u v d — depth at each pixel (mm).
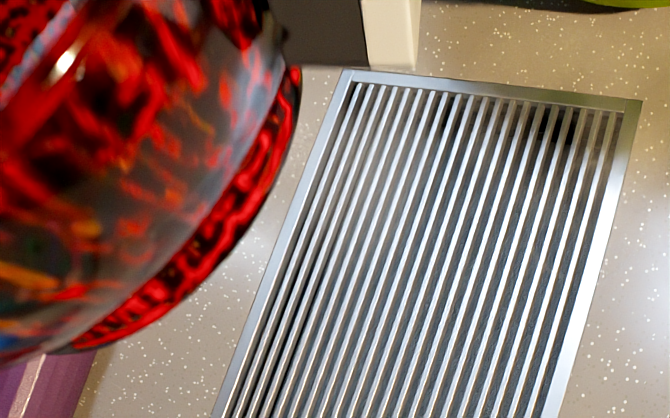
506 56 446
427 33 475
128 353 479
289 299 447
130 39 75
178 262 127
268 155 132
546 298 386
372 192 450
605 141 403
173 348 467
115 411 467
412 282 420
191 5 81
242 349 447
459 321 401
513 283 436
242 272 466
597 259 382
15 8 166
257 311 452
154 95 82
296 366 430
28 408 437
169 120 86
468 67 454
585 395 360
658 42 410
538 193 449
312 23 91
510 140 469
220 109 95
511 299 394
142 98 80
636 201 384
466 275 449
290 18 90
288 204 471
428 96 487
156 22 77
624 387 354
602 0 395
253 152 130
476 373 387
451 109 449
